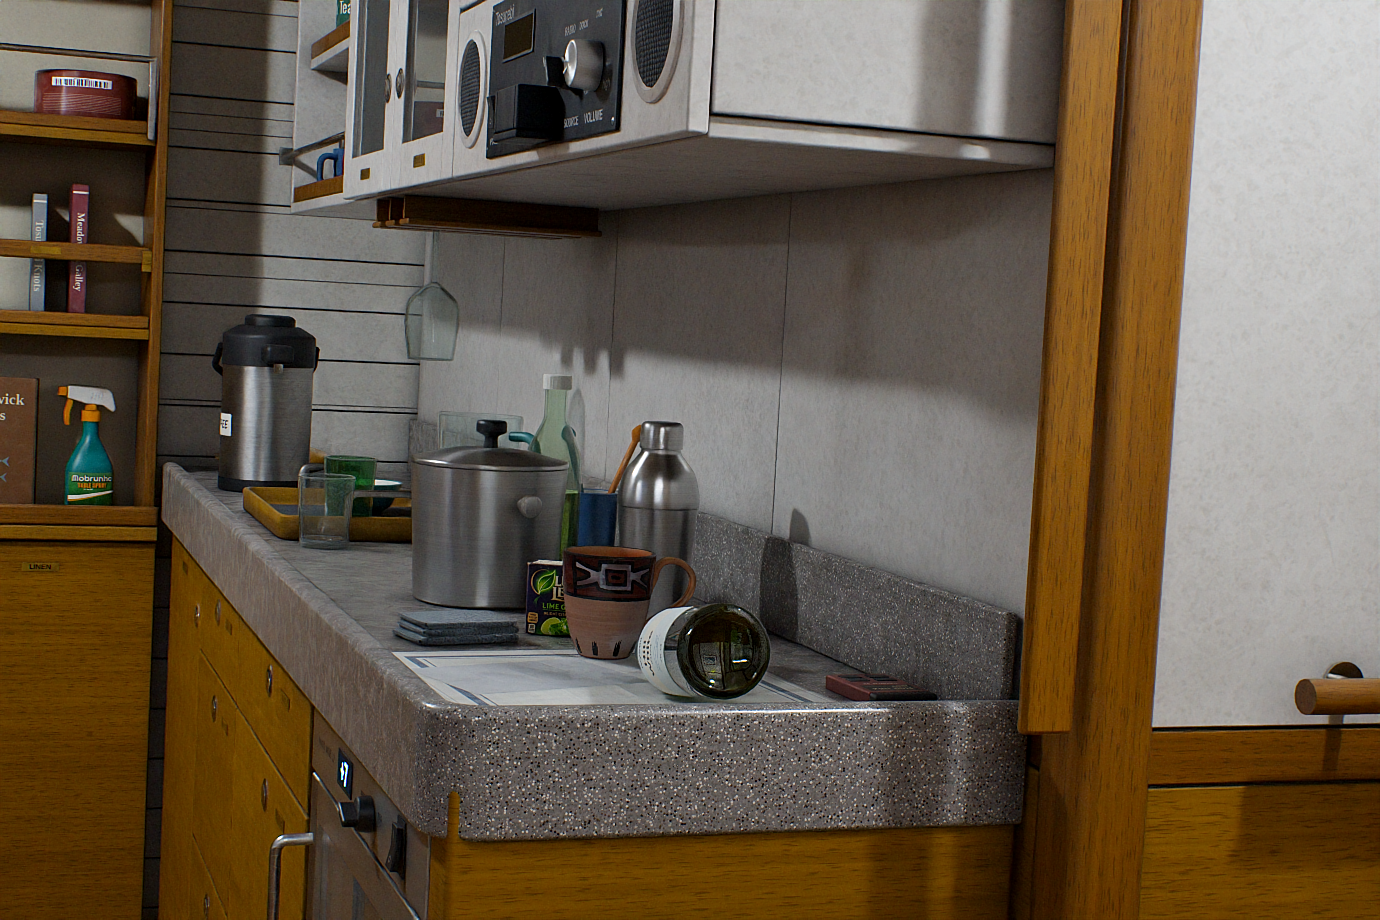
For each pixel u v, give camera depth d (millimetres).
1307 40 1609
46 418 3717
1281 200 1613
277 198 3830
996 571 1741
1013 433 1720
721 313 2388
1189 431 1604
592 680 1834
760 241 2278
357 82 2882
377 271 3902
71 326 3513
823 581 2045
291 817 2222
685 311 2506
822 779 1618
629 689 1803
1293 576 1646
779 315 2219
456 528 2213
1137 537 1587
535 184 2286
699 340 2456
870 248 2001
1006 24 1623
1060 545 1561
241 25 3783
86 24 3683
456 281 3670
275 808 2332
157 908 3868
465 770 1528
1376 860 1696
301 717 2178
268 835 2376
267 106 3810
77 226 3544
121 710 3522
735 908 1610
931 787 1650
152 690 3831
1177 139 1569
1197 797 1634
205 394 3817
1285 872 1668
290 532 2742
